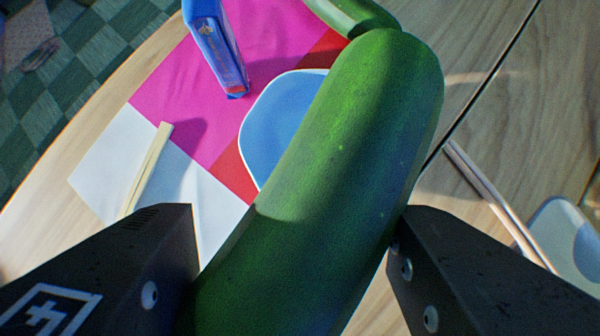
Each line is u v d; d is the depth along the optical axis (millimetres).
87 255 63
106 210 267
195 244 95
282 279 73
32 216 273
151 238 72
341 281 75
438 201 255
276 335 69
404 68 83
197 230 259
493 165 259
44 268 56
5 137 1292
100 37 1376
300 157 85
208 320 70
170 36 308
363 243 78
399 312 237
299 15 301
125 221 80
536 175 254
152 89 292
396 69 82
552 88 272
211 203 263
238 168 269
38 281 52
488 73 280
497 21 293
